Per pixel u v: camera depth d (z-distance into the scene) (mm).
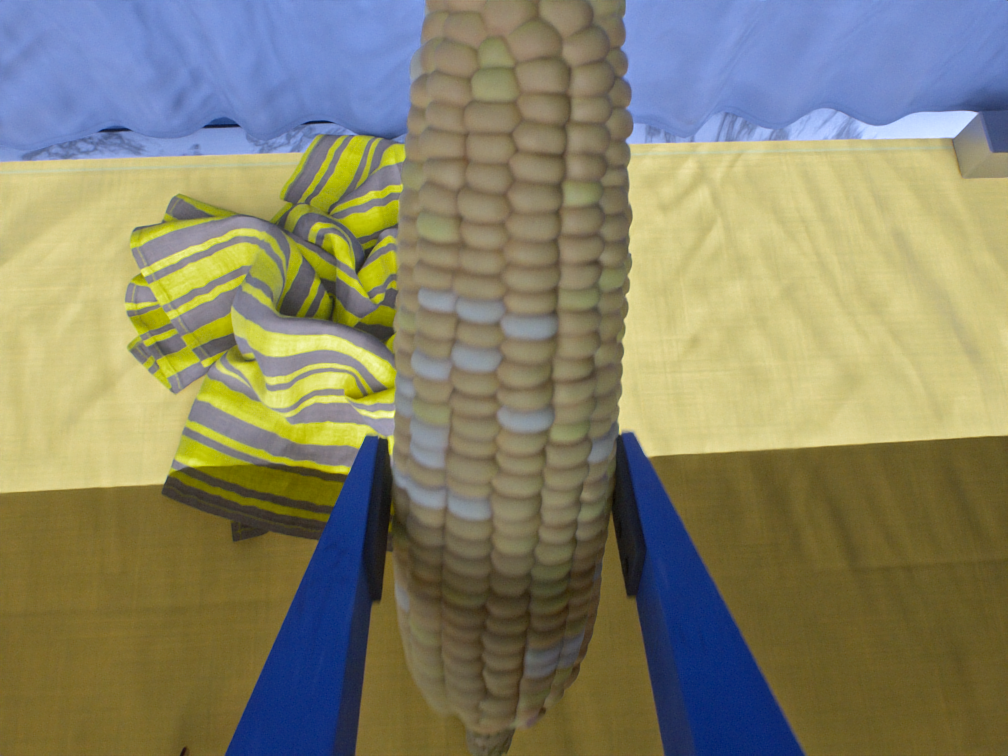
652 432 509
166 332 512
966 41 515
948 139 589
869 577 485
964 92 575
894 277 551
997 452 513
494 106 115
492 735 189
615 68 122
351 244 499
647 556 141
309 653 122
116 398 503
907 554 490
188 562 473
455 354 131
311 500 482
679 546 140
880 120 584
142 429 497
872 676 467
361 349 458
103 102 540
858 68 550
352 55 487
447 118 119
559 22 113
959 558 491
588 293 128
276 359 449
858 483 503
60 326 517
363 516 145
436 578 152
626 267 139
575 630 163
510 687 162
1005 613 481
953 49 516
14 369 507
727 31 477
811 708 460
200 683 452
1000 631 478
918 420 518
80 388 504
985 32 513
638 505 148
